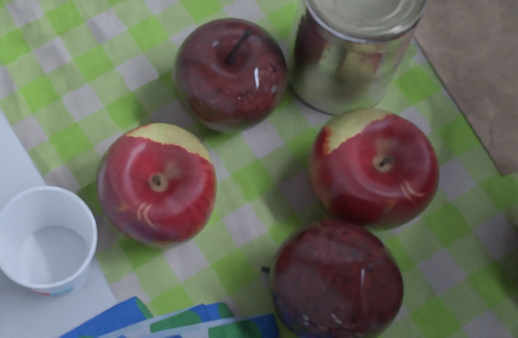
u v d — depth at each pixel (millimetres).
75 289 599
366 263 522
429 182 560
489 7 669
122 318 594
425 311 582
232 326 583
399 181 561
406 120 577
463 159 623
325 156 572
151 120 655
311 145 636
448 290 587
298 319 535
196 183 567
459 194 613
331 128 582
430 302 585
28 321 602
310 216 615
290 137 640
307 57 600
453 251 597
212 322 585
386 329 534
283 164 632
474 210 607
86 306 603
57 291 577
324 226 548
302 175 628
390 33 545
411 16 553
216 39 601
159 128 587
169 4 694
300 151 635
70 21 695
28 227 610
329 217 614
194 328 584
